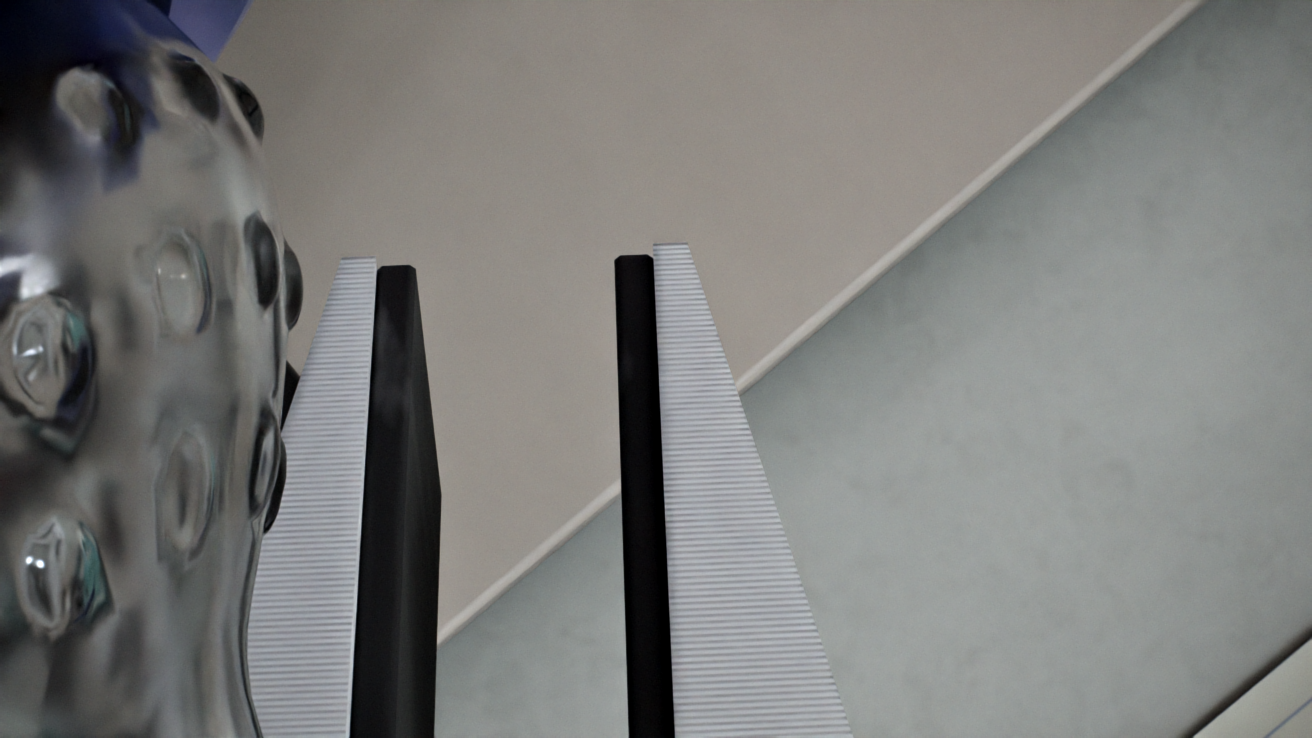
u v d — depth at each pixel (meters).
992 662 0.482
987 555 0.483
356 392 0.139
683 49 0.468
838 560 0.484
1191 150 0.486
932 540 0.484
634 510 0.134
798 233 0.465
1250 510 0.482
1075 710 0.481
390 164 0.469
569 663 0.485
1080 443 0.484
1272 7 0.486
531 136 0.468
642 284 0.145
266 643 0.127
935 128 0.465
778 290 0.465
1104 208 0.486
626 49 0.468
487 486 0.465
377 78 0.470
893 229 0.465
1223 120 0.486
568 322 0.466
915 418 0.485
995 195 0.486
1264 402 0.483
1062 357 0.484
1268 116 0.485
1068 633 0.482
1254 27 0.486
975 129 0.465
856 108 0.466
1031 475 0.484
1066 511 0.483
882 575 0.484
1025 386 0.484
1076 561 0.482
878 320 0.486
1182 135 0.486
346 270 0.146
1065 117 0.467
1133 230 0.485
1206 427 0.483
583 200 0.467
